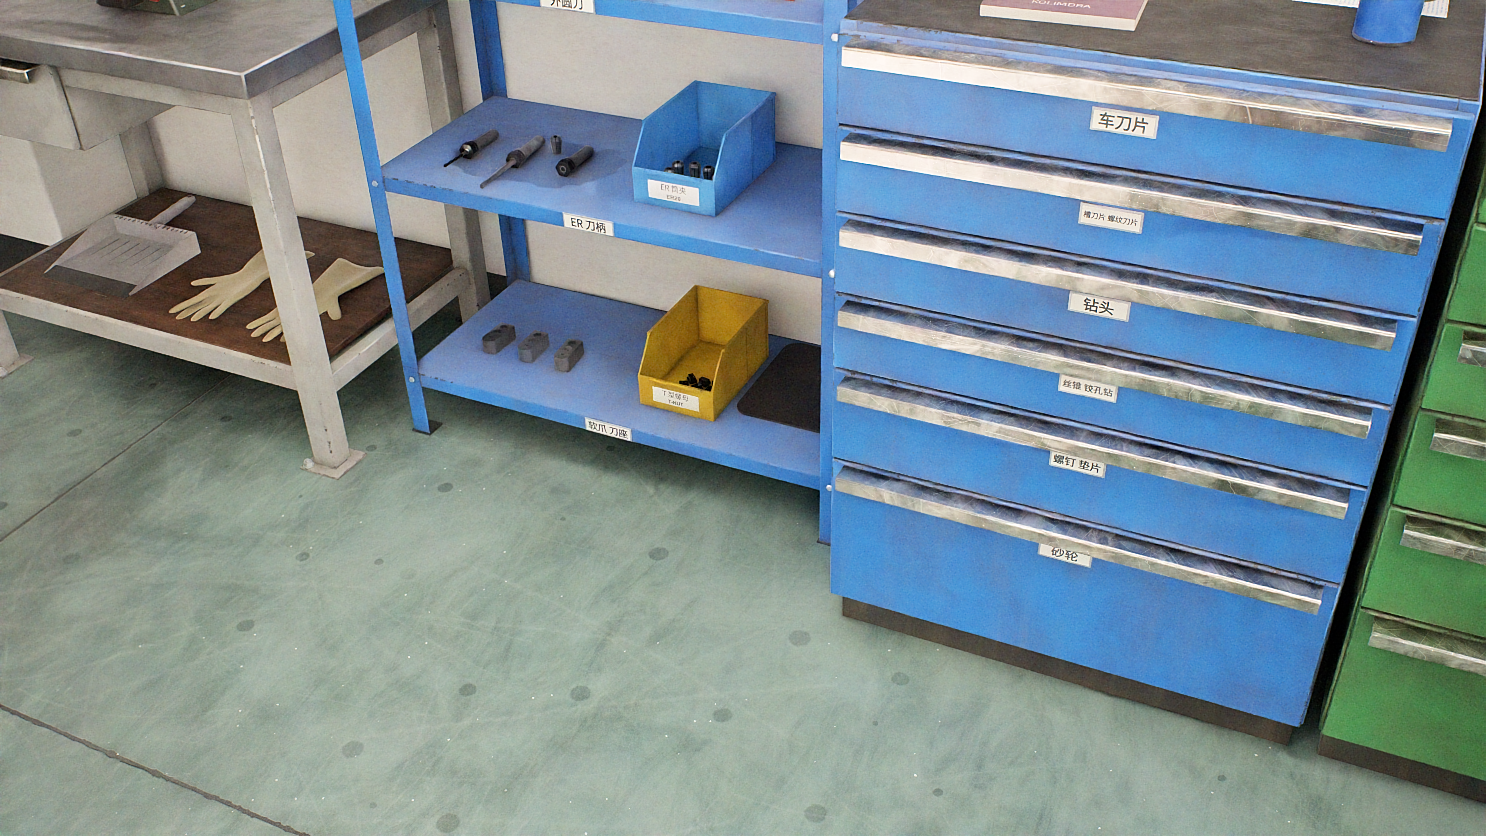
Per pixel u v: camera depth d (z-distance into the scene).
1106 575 1.952
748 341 2.570
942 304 1.834
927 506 1.982
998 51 1.626
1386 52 1.559
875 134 1.744
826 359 2.219
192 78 2.216
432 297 2.819
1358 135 1.460
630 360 2.682
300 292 2.439
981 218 1.742
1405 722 1.865
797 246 2.173
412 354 2.637
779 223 2.240
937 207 1.761
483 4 2.630
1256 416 1.722
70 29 2.366
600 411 2.541
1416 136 1.436
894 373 1.926
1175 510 1.846
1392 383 1.623
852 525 2.109
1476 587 1.714
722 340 2.706
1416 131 1.433
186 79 2.223
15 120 2.497
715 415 2.505
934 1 1.741
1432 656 1.753
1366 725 1.895
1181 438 1.784
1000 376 1.854
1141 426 1.801
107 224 3.031
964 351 1.817
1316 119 1.470
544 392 2.598
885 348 1.911
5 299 2.857
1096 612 1.994
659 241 2.243
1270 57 1.554
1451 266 1.601
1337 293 1.595
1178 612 1.932
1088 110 1.609
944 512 1.974
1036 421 1.857
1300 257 1.592
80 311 2.778
